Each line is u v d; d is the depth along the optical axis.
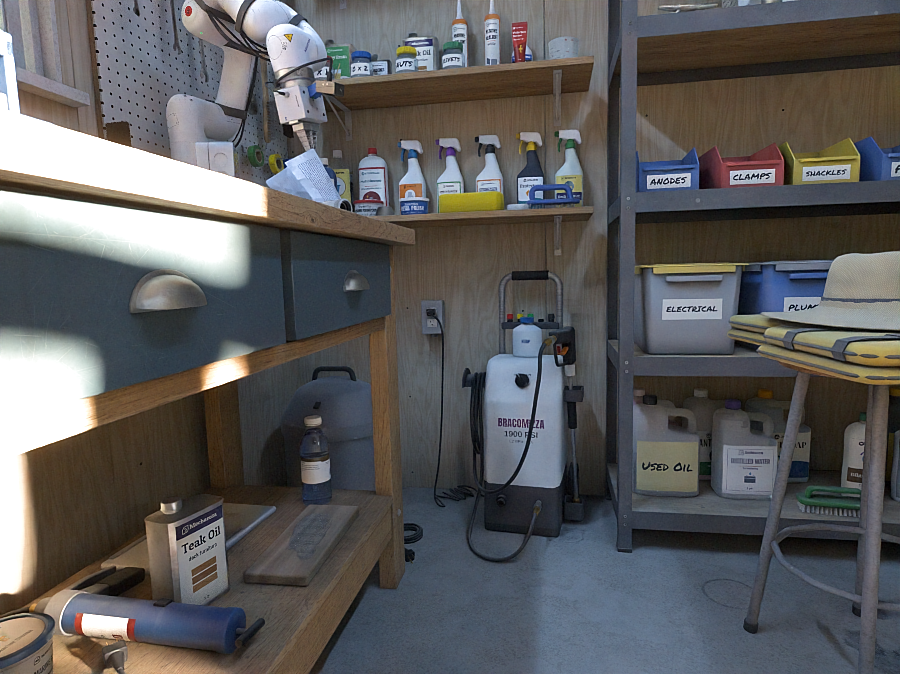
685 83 1.767
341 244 1.014
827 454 1.822
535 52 1.833
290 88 1.102
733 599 1.334
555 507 1.654
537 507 1.610
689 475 1.628
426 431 2.052
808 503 1.507
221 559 0.962
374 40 1.919
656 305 1.511
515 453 1.684
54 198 0.431
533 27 1.826
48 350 0.425
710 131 1.770
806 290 1.440
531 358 1.737
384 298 1.270
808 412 1.817
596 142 1.833
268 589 0.981
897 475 1.562
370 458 1.743
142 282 0.520
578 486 1.847
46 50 1.083
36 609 0.864
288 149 2.018
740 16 1.365
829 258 1.754
